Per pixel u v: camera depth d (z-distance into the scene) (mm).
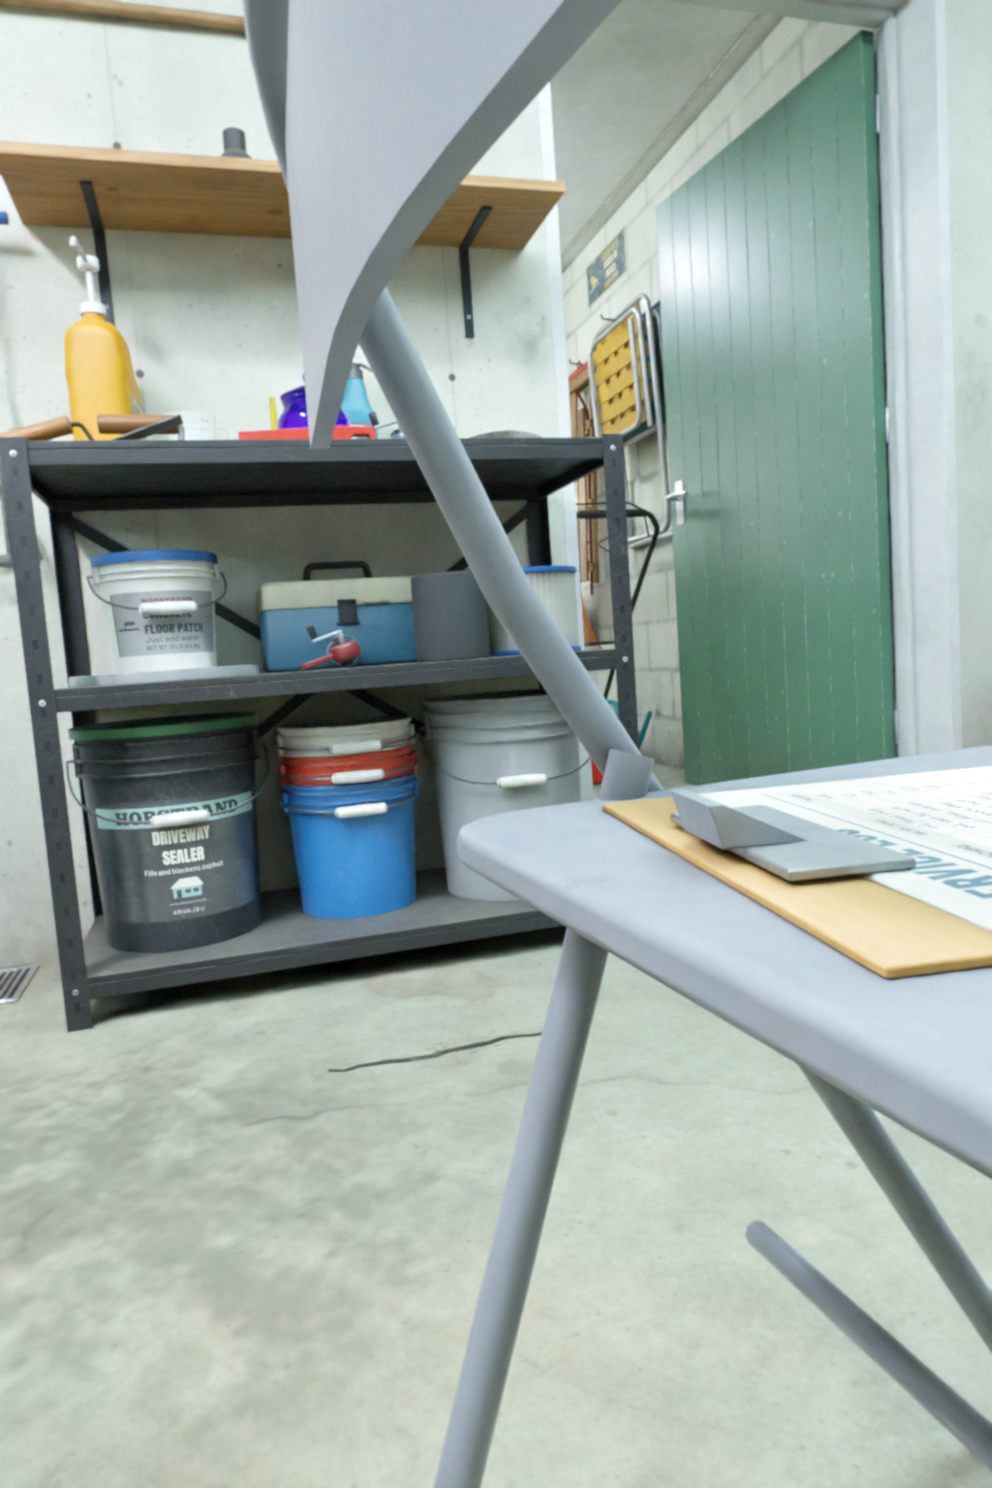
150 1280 827
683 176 3417
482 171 1932
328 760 1614
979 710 2375
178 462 1416
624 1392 667
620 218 3931
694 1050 1212
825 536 2665
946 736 2378
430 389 417
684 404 3222
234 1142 1059
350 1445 638
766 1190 896
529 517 2004
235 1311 780
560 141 3379
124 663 1548
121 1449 648
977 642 2358
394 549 1937
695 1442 621
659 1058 1196
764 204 2758
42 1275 845
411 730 1739
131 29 1734
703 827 300
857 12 2293
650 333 3483
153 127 1756
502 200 1742
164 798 1503
